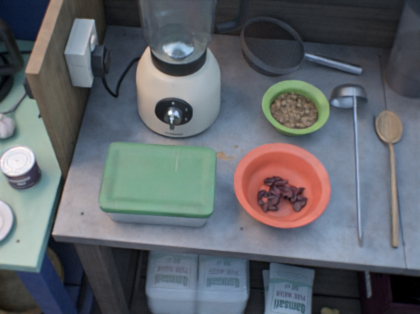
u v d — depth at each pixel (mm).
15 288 1629
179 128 1033
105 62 974
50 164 1085
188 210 903
